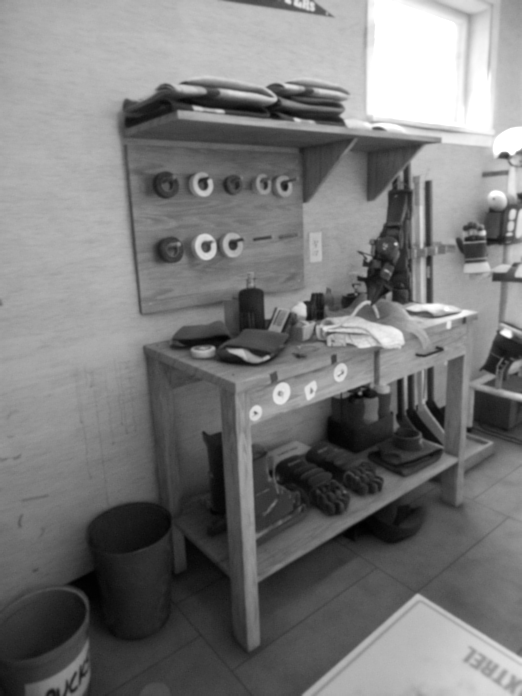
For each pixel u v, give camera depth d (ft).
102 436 5.060
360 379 5.029
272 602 5.137
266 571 4.567
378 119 6.687
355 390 6.960
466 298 9.030
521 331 7.790
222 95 4.095
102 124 4.576
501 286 8.811
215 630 4.822
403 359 5.335
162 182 4.822
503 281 8.089
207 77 4.051
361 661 4.413
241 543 4.312
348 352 4.696
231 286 5.673
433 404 8.196
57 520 4.904
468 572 5.446
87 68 4.419
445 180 8.057
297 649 4.578
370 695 4.104
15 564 4.715
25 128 4.190
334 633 4.734
